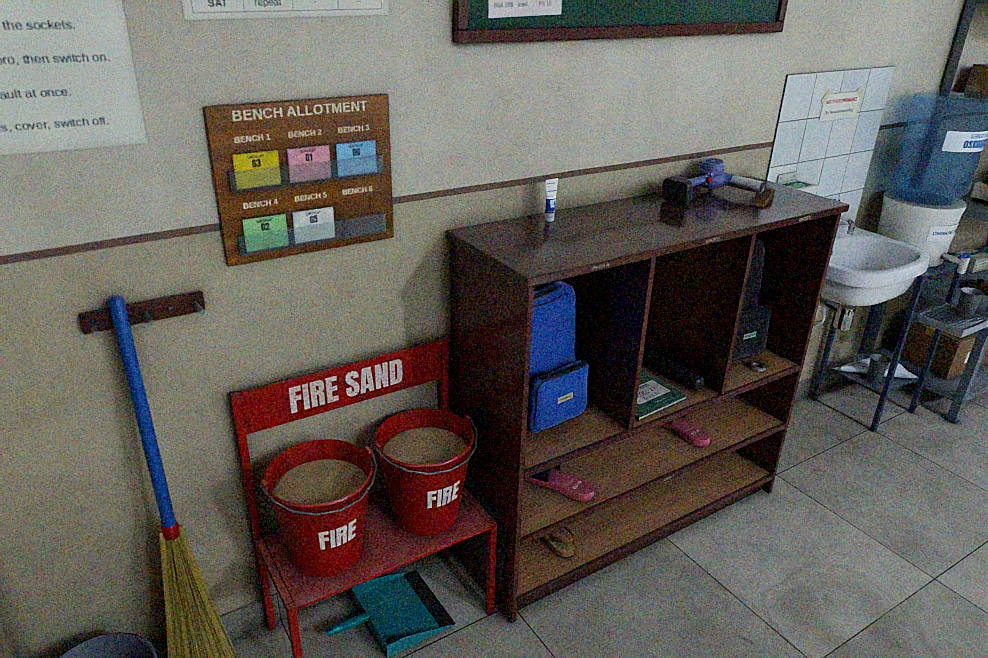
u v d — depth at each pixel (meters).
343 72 1.552
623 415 2.017
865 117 2.619
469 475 2.088
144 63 1.347
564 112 1.904
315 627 2.045
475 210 1.876
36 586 1.640
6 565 1.583
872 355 3.013
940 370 3.152
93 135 1.347
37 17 1.234
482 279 1.765
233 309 1.630
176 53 1.369
